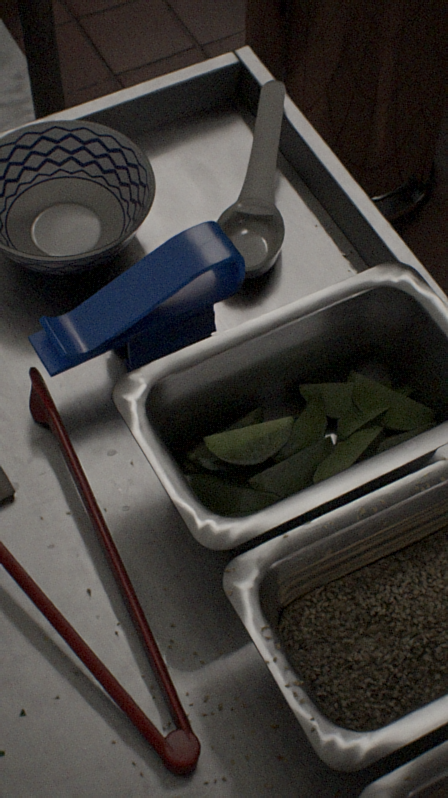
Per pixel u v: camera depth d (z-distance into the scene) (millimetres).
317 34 1549
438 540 598
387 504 569
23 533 631
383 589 578
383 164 1734
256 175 744
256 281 723
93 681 589
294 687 521
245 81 787
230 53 785
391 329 656
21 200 738
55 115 752
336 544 567
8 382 681
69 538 630
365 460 583
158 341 667
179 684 589
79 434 664
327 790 562
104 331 643
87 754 570
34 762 567
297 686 521
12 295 714
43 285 719
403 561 592
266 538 615
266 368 639
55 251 726
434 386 643
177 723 569
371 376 679
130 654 597
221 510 623
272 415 665
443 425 593
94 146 737
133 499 643
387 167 1743
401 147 1720
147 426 591
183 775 565
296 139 752
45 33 1479
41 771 565
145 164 715
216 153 778
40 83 1541
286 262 731
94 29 2101
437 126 1766
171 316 657
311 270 728
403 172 1771
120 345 652
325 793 562
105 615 607
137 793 560
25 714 579
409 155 1747
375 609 572
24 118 1647
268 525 563
